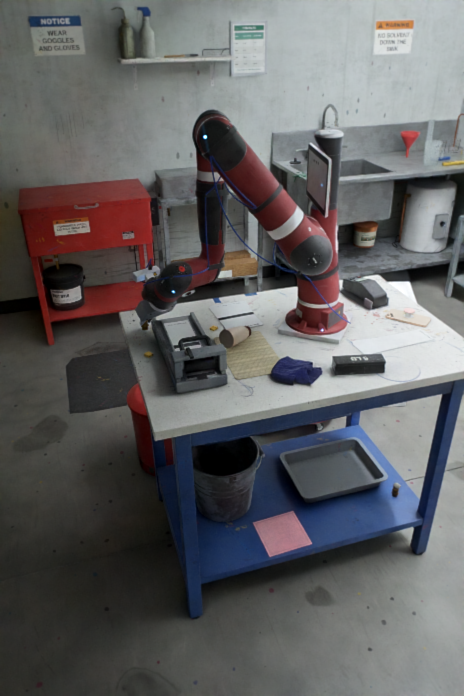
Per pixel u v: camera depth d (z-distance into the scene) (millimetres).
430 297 4125
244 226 4131
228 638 1881
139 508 2389
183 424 1463
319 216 1695
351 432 2489
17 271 3890
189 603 1891
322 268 1568
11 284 3921
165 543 2227
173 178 3552
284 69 3761
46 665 1813
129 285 3972
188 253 4195
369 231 4300
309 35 3703
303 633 1892
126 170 3777
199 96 3687
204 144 1393
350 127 4059
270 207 1451
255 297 2121
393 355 1743
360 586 2044
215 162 1397
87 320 3899
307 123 3983
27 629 1921
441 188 4022
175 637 1888
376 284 2040
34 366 3390
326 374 1657
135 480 2535
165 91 3612
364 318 1959
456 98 4222
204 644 1865
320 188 1633
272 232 1503
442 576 2075
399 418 2893
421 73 4050
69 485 2515
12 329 3803
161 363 1725
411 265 4071
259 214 1472
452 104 4236
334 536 1992
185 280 1631
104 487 2500
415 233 4217
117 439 2785
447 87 4159
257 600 2002
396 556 2155
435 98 4173
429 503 2014
